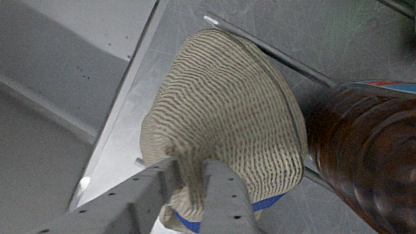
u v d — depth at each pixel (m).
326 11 0.200
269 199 0.161
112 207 0.079
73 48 0.604
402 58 0.198
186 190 0.107
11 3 0.606
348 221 0.228
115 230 0.074
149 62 0.228
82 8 0.584
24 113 0.604
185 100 0.114
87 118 0.631
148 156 0.202
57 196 0.443
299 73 0.211
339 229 0.231
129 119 0.240
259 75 0.126
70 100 0.629
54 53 0.613
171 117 0.110
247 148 0.121
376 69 0.203
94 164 0.254
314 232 0.234
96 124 0.630
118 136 0.245
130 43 0.583
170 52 0.224
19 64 0.631
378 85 0.129
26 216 0.383
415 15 0.179
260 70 0.127
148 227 0.091
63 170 0.504
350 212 0.226
